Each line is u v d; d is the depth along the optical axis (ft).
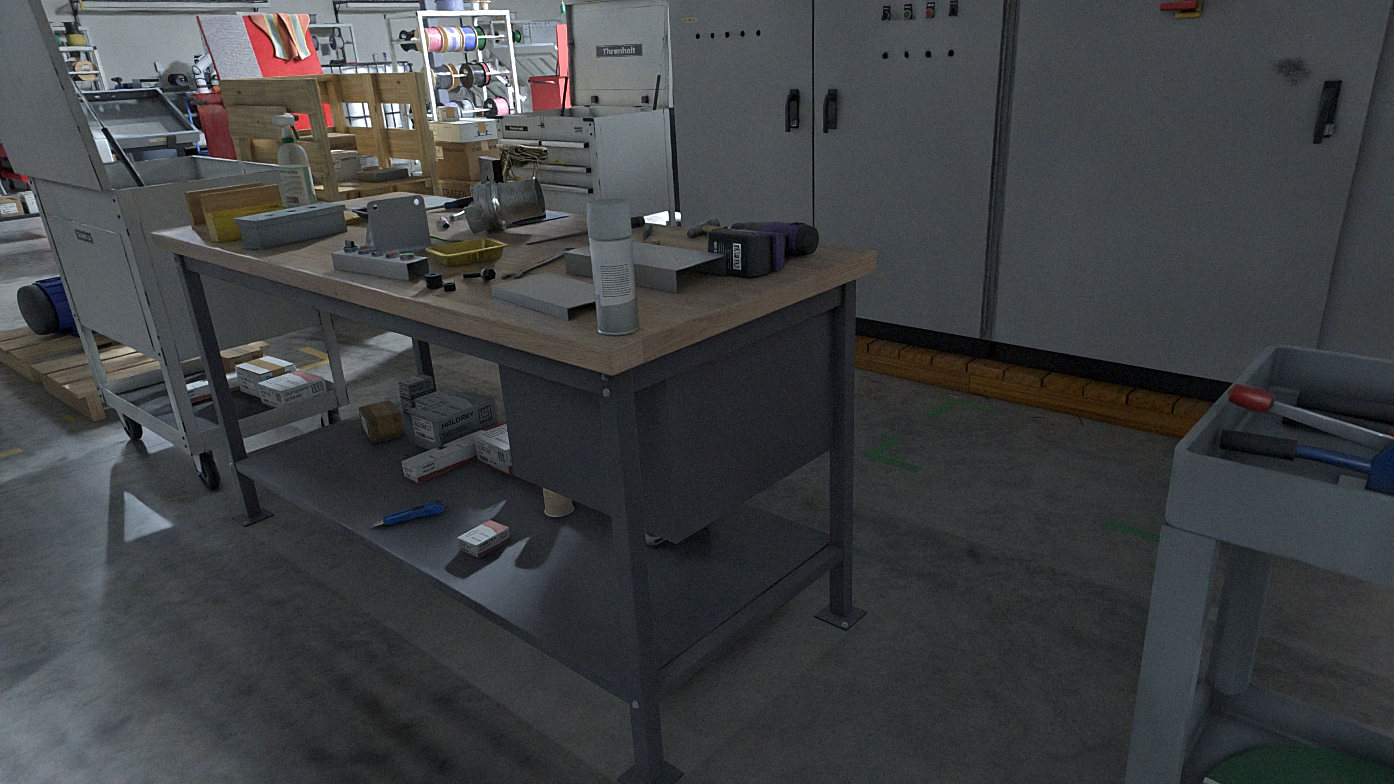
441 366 13.277
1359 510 3.027
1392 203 8.146
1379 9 7.741
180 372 9.211
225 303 9.402
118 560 8.525
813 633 6.935
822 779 5.588
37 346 13.761
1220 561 7.597
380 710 6.382
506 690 6.504
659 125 15.442
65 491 9.974
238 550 8.573
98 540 8.905
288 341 14.828
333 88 17.976
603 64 16.403
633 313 4.603
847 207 11.700
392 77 16.741
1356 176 8.251
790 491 9.102
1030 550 7.878
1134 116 9.177
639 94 16.009
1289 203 8.549
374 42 50.283
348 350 14.220
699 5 12.283
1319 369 4.268
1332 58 8.032
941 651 6.667
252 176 9.345
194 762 6.024
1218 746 4.830
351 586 7.886
